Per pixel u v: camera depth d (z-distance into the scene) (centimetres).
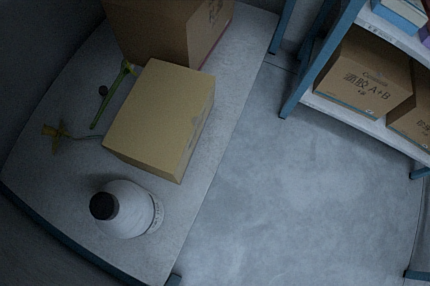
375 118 56.6
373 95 49.7
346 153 69.1
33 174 45.8
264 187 65.1
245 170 66.8
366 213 61.9
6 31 37.7
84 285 31.2
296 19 68.4
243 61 57.5
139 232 30.7
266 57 81.9
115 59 57.4
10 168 46.0
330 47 40.3
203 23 43.0
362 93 51.1
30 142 48.6
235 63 57.2
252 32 61.5
